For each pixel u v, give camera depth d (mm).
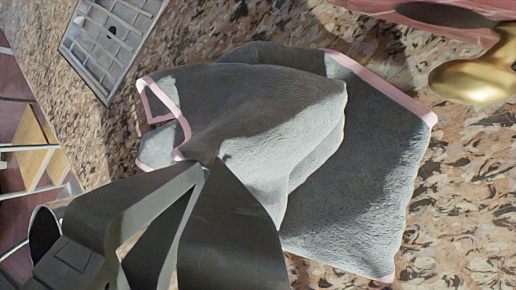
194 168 98
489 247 93
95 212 62
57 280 53
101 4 366
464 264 97
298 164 132
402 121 110
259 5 172
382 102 118
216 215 53
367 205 112
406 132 108
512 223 89
